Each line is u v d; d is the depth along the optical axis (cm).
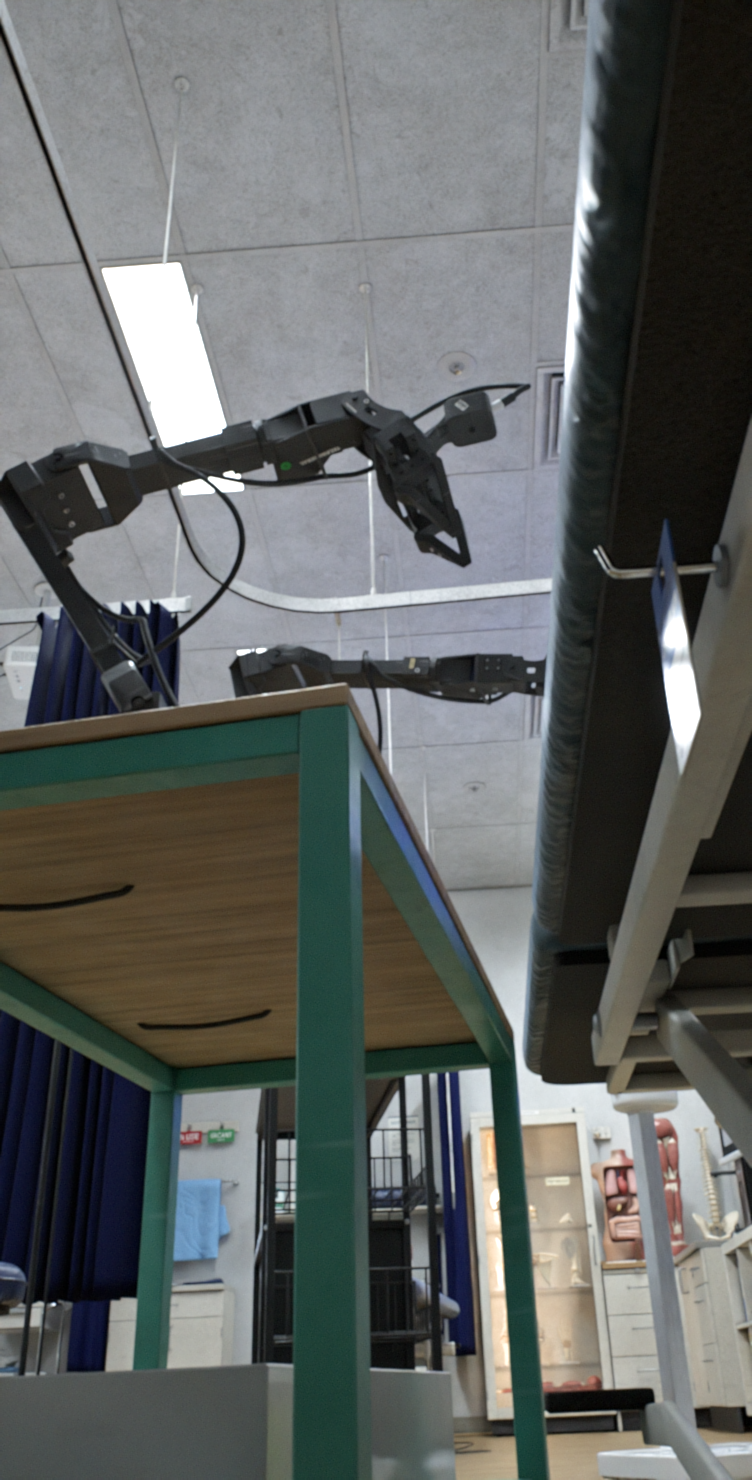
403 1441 98.7
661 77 43.4
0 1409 70.3
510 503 519.9
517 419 475.1
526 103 358.6
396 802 88.4
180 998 128.3
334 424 120.2
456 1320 716.5
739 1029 141.4
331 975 66.7
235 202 384.2
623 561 66.1
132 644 342.2
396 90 353.4
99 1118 266.8
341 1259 59.3
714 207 46.4
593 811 94.7
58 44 337.5
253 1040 144.4
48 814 87.6
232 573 113.0
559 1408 86.7
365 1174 63.7
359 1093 64.7
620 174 46.9
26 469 116.2
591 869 105.2
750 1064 172.7
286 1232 257.6
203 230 392.9
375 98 355.3
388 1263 257.4
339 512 520.5
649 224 47.9
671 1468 248.8
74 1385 70.2
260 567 552.5
